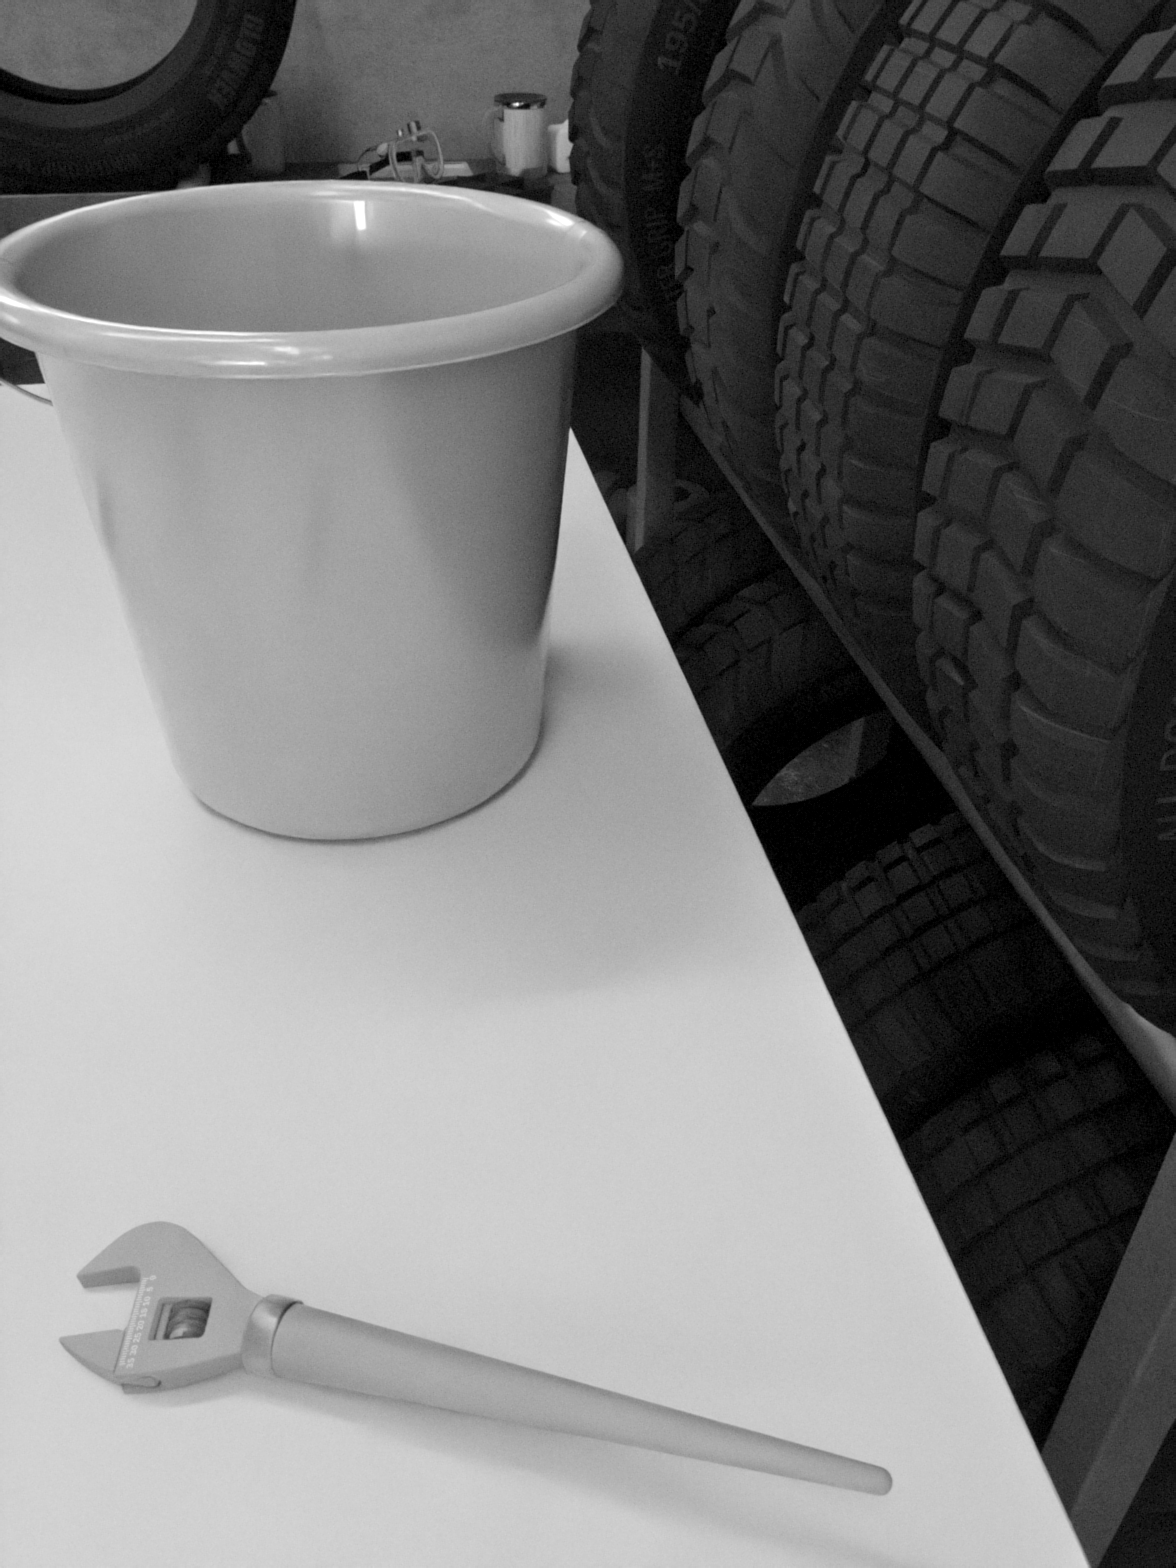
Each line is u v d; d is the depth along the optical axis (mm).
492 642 631
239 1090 542
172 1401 434
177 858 664
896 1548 400
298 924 625
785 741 1308
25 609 874
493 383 545
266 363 483
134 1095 539
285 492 537
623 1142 524
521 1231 489
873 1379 444
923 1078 948
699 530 1541
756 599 1378
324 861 664
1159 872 552
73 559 935
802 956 613
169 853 668
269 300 718
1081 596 487
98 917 627
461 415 543
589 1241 486
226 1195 500
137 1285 469
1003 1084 884
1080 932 597
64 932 618
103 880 650
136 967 600
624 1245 485
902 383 650
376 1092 543
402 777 647
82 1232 486
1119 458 471
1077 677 503
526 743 707
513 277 685
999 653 555
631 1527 404
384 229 707
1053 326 503
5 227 1665
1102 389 478
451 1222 492
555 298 533
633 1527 404
